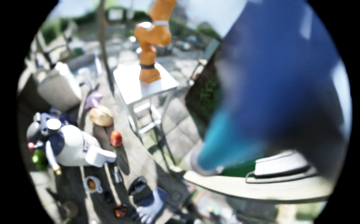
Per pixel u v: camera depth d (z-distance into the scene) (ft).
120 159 0.889
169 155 3.760
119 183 0.701
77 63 1.197
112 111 1.158
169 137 4.237
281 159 0.380
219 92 3.822
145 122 4.089
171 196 0.885
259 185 0.431
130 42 8.431
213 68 3.500
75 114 0.730
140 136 3.575
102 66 4.421
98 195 0.433
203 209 2.544
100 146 0.792
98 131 0.893
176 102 5.660
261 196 0.319
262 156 2.896
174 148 4.038
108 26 4.365
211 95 4.436
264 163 0.538
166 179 1.016
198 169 0.351
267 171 0.438
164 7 0.572
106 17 7.151
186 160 3.934
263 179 0.446
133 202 0.628
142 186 0.706
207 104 4.904
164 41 1.013
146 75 1.646
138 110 3.779
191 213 2.321
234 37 2.054
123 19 11.494
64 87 0.410
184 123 5.060
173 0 0.500
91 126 0.854
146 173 0.954
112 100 1.242
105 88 1.266
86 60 1.483
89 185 0.391
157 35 0.905
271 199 0.221
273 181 0.326
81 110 0.829
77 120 0.726
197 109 5.686
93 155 0.444
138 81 1.715
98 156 0.481
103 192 0.503
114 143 0.839
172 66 8.145
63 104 0.491
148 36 0.929
